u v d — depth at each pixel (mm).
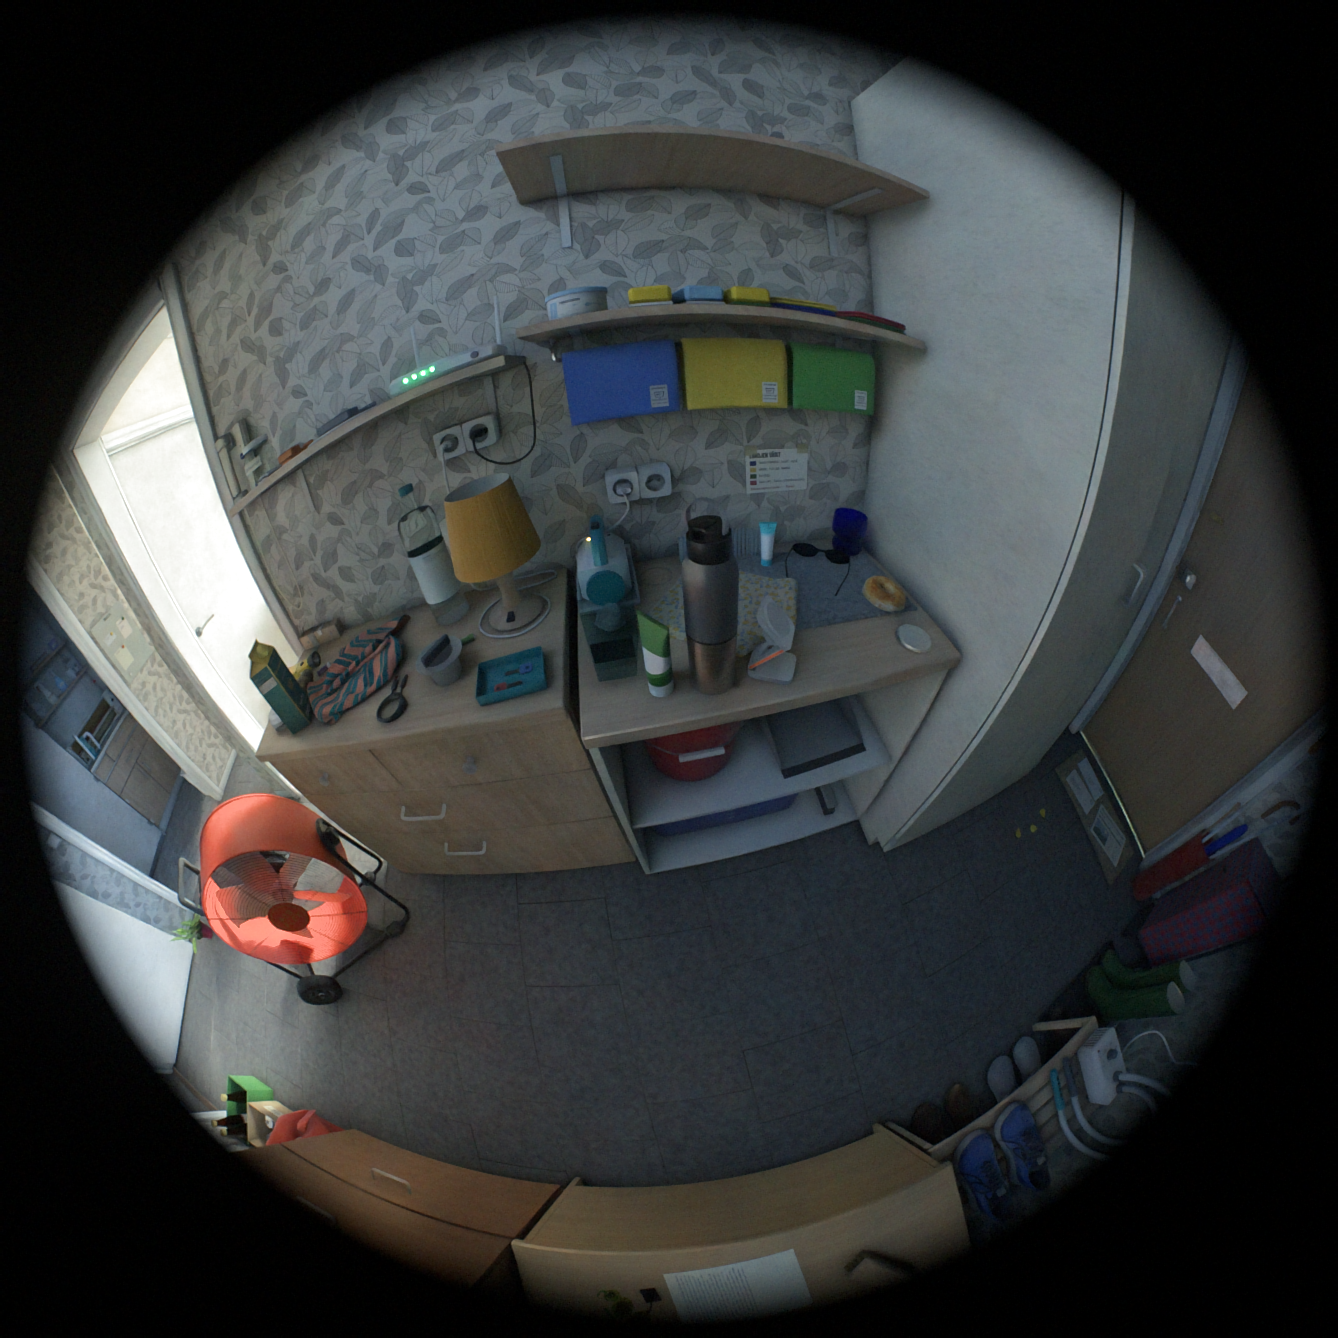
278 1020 444
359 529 686
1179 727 562
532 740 674
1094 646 542
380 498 658
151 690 697
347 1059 469
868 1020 715
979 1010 599
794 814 1203
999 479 444
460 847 947
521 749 686
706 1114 551
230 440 336
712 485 826
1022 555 447
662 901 1104
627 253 424
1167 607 611
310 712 616
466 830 877
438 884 1120
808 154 154
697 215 365
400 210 191
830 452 797
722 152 180
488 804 801
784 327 575
